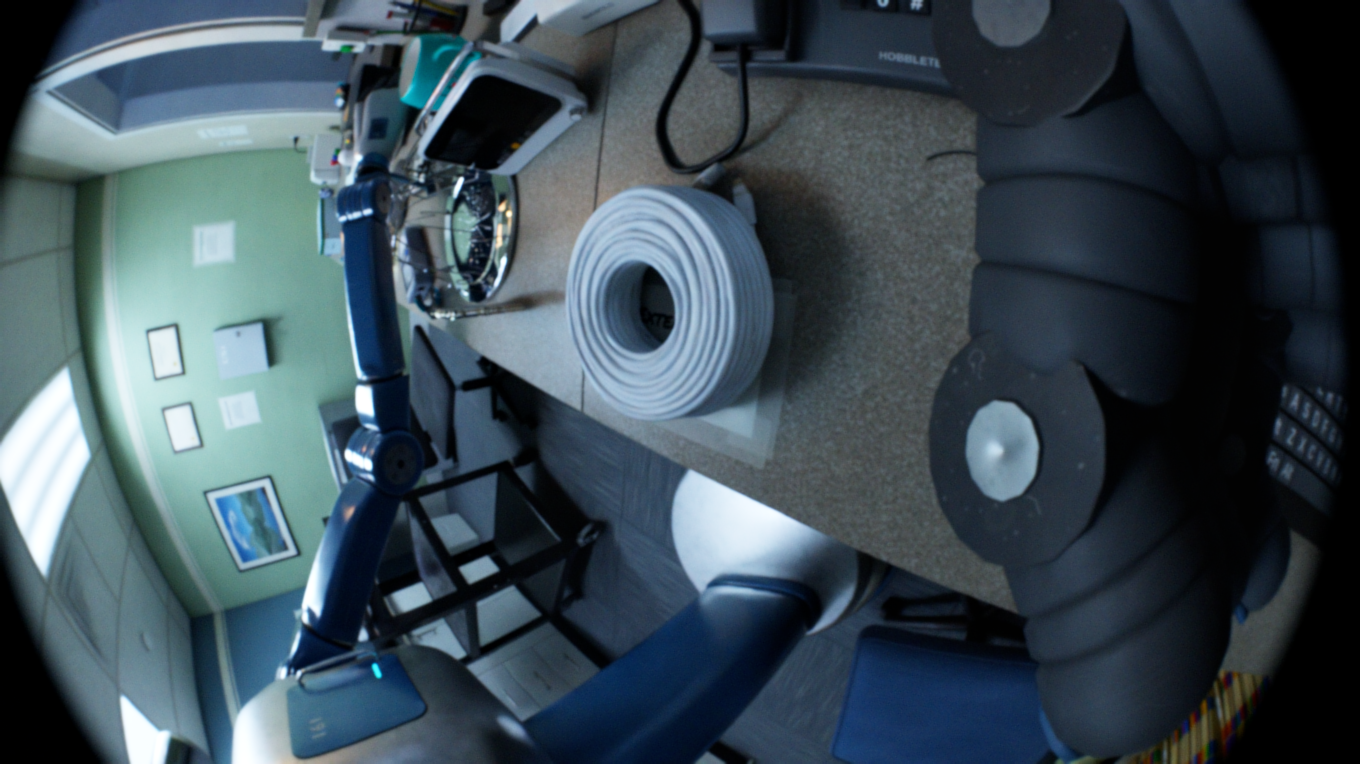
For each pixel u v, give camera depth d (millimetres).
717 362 258
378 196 549
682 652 681
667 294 346
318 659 404
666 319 351
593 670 1847
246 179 1543
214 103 784
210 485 1671
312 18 464
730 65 245
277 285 1908
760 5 185
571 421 1756
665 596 1558
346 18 572
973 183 186
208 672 1129
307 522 2317
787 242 272
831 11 184
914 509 238
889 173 218
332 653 426
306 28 493
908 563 242
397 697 318
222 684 1132
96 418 863
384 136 558
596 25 335
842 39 189
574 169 400
